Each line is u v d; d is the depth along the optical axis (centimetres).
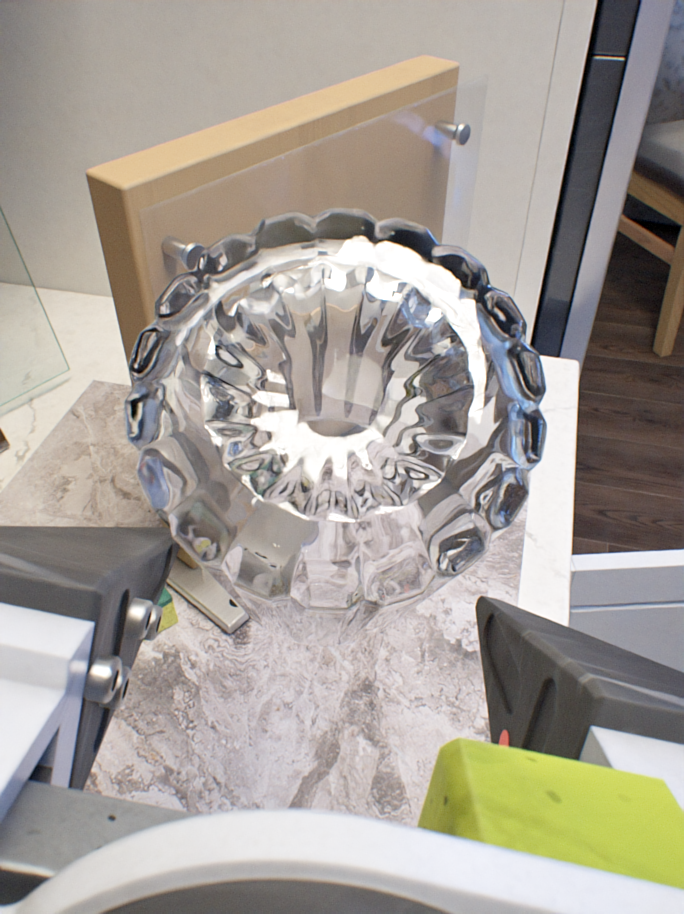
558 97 49.5
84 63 56.1
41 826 6.8
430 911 5.2
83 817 7.0
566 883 5.6
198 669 40.5
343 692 39.4
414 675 40.1
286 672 40.3
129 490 50.5
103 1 52.9
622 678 9.7
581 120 54.2
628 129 53.4
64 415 56.4
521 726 11.1
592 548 166.6
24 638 8.1
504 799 6.4
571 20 46.6
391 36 49.7
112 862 5.6
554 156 51.9
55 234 66.7
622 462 186.9
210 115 56.2
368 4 48.8
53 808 7.0
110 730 38.0
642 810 6.7
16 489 50.7
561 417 56.0
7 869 6.3
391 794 35.5
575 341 65.2
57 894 5.6
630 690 9.2
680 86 245.6
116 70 55.8
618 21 49.8
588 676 9.5
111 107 57.8
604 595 75.8
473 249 57.8
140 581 11.1
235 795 35.5
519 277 58.3
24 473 51.8
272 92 54.0
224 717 38.4
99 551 10.6
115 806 7.2
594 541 168.1
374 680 39.9
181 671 40.4
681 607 78.1
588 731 9.1
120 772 36.4
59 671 8.0
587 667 9.9
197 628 42.4
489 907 5.3
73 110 58.7
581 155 55.7
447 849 5.6
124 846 5.7
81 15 53.9
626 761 8.4
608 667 10.3
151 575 12.0
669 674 10.7
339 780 36.0
